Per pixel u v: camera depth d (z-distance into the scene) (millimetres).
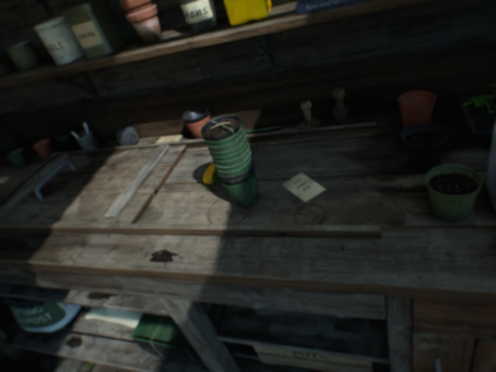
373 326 975
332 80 1026
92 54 1043
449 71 928
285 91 1087
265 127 1139
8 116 1496
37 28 1030
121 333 1571
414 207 723
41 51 1273
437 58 916
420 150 756
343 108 1018
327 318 1029
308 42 1008
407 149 787
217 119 800
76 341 1596
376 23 931
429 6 876
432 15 886
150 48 934
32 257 930
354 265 649
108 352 1511
